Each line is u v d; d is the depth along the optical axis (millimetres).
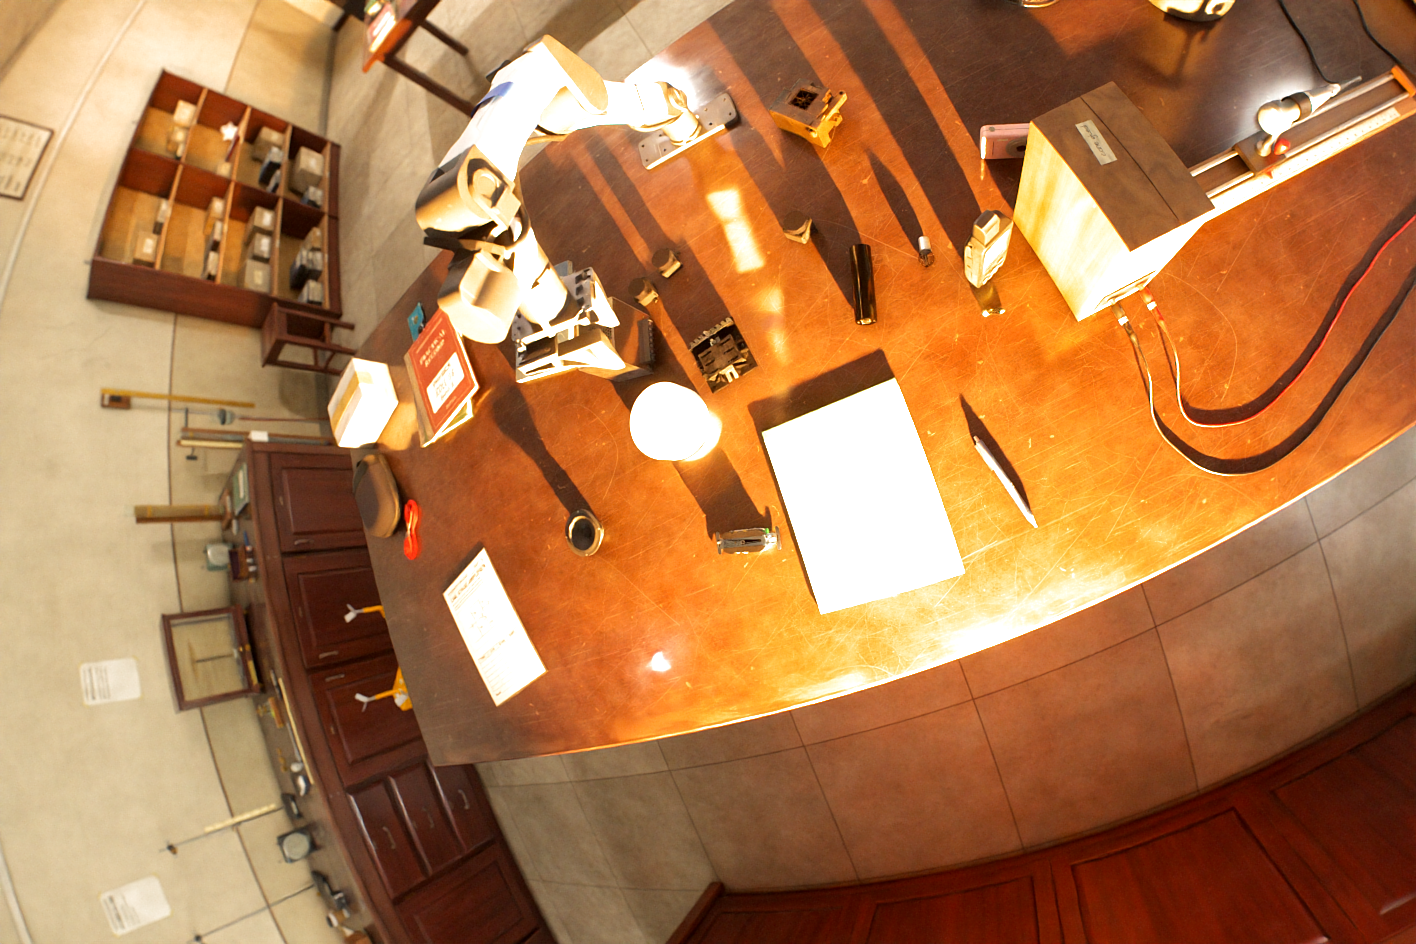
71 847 922
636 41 2028
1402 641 703
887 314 667
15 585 1138
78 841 962
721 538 746
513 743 982
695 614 788
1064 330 559
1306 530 906
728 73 791
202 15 2697
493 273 412
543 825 2141
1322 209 371
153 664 1637
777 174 745
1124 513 521
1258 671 949
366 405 1131
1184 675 1062
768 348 746
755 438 752
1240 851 694
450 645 1080
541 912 2173
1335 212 361
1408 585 710
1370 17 264
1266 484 431
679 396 759
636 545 842
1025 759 1260
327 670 1930
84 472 1599
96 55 1748
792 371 729
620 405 865
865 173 681
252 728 1953
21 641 1090
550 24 2345
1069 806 1178
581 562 895
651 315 843
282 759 1811
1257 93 398
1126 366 522
